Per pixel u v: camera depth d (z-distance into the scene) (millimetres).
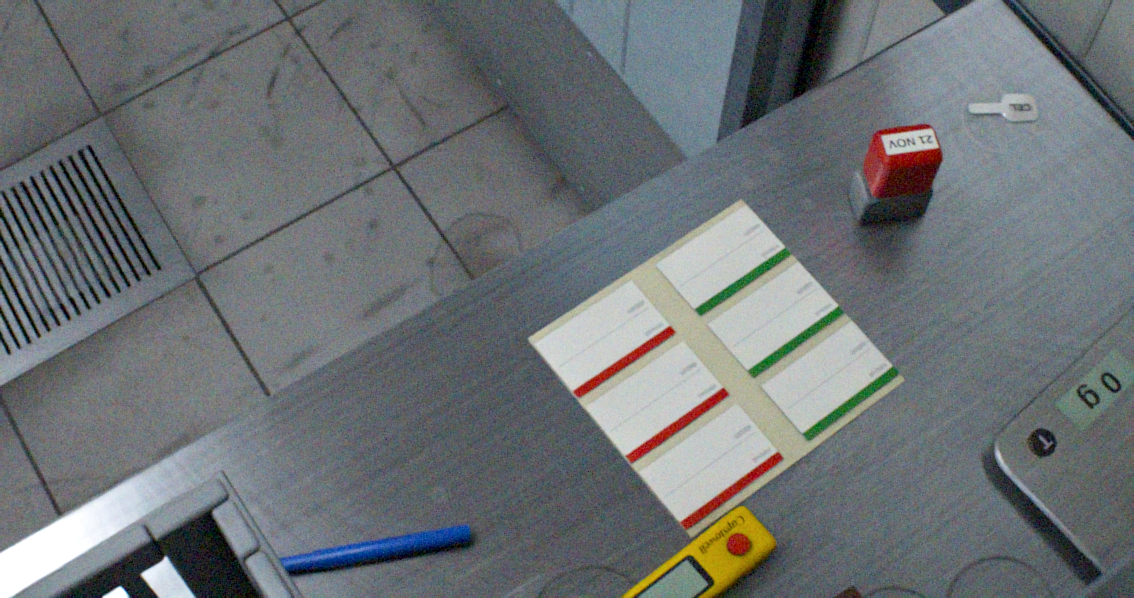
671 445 922
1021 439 911
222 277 1980
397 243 2011
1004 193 1015
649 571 886
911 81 1056
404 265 1996
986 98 1051
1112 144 1037
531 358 948
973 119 1043
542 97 1957
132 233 2007
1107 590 412
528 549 890
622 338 954
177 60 2141
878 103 1046
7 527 1807
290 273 1986
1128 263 993
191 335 1939
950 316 970
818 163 1021
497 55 2026
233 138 2081
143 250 1996
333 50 2155
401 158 2073
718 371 946
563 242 987
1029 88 1057
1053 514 889
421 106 2114
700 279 975
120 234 2006
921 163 939
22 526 1808
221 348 1932
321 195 2042
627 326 958
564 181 2063
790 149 1026
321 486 904
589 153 1912
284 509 896
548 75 1897
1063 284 984
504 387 938
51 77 2123
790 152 1024
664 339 954
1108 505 892
